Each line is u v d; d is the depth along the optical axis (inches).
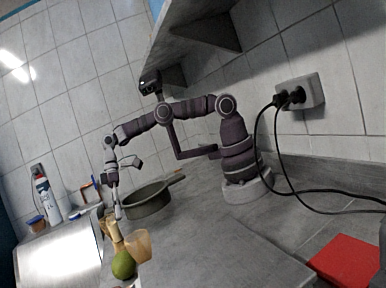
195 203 36.42
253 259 13.74
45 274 38.72
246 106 37.23
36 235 46.11
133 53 60.48
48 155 55.24
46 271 39.06
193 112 30.56
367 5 14.28
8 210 52.12
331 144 23.07
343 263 13.68
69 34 55.92
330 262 14.44
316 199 23.24
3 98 51.52
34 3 52.81
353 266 12.95
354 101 18.72
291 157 29.37
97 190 57.65
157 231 32.28
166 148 63.33
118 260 23.03
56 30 54.93
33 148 54.11
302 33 21.94
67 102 56.35
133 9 60.15
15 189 52.75
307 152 27.19
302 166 27.77
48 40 54.46
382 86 15.49
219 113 30.36
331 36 18.78
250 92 34.87
